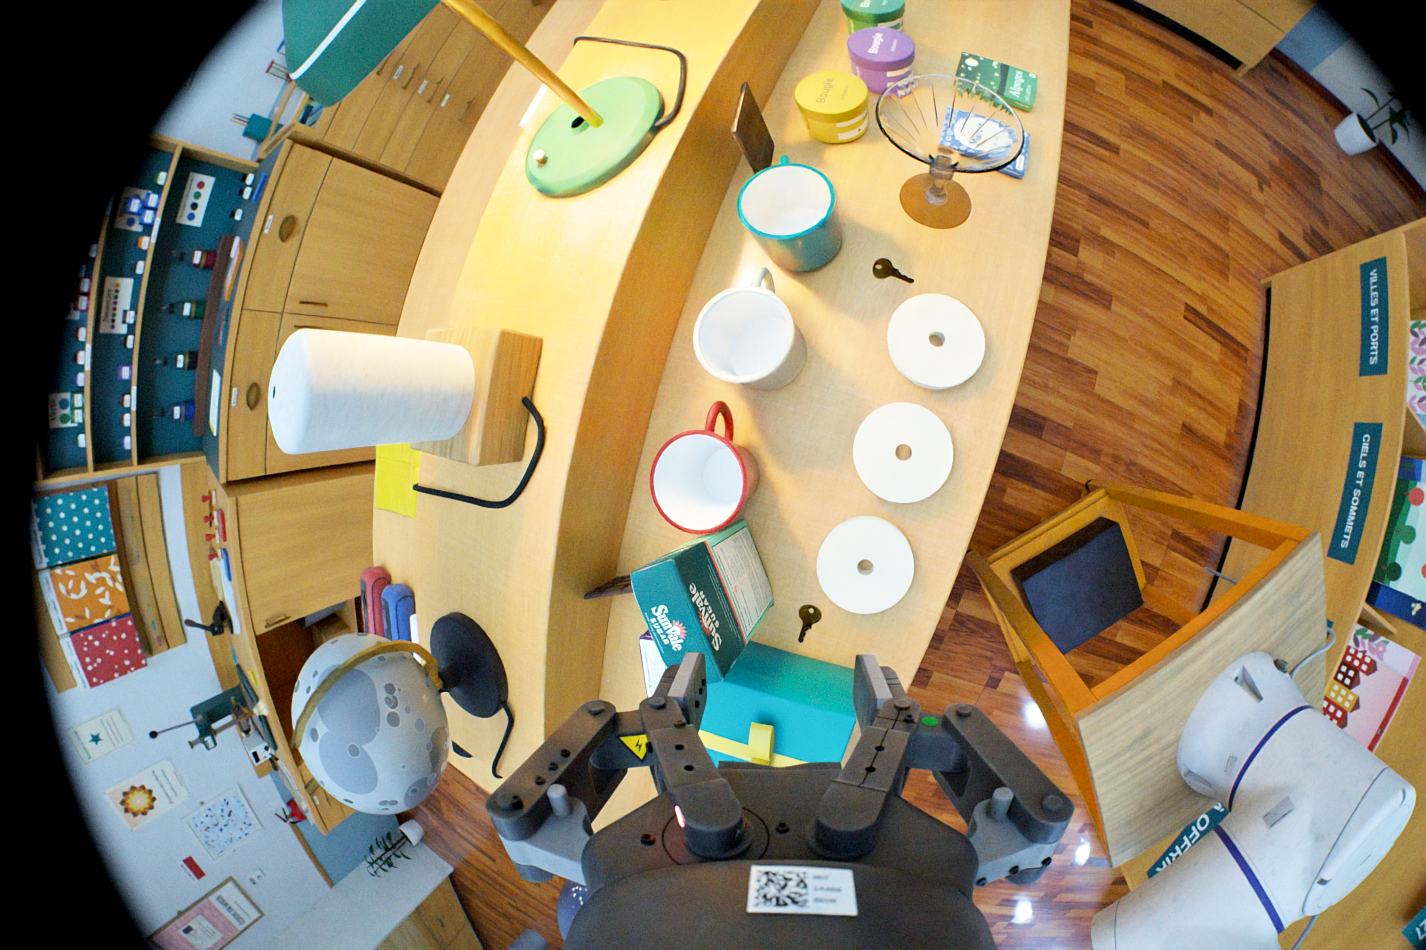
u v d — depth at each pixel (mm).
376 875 1813
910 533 444
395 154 827
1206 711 356
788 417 444
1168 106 705
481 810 1935
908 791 1389
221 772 819
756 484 435
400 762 241
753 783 102
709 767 99
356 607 1848
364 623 587
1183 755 376
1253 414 924
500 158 432
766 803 95
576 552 410
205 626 767
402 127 771
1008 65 285
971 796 109
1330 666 475
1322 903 110
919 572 450
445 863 2317
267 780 1131
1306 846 145
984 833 87
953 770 128
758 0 228
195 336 547
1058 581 942
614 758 126
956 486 427
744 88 269
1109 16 617
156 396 447
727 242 417
